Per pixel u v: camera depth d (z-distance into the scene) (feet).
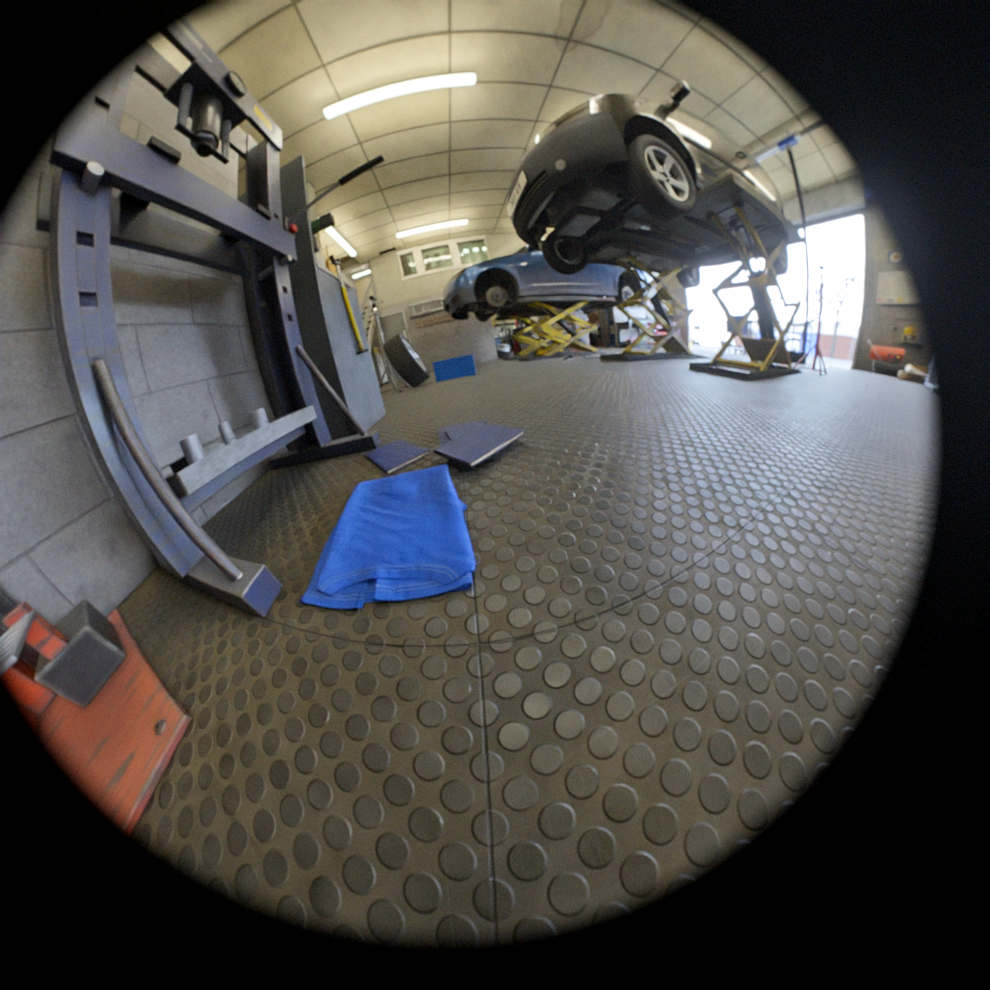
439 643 0.499
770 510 0.300
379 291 16.848
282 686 0.328
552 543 0.759
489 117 2.955
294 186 1.373
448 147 4.734
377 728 0.261
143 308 0.649
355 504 1.245
